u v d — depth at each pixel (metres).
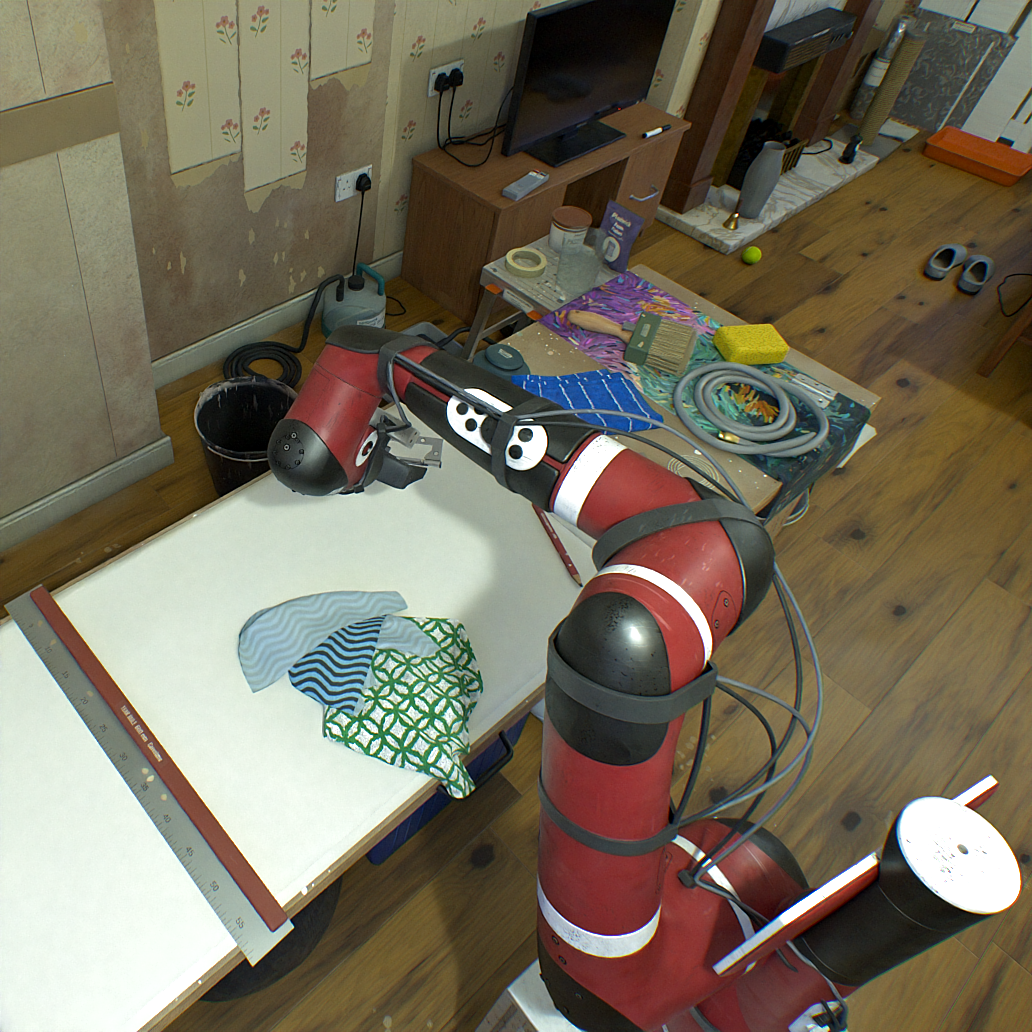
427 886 1.691
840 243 3.423
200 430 2.286
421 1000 1.555
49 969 0.935
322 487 0.943
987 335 3.022
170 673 1.190
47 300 1.899
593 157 2.859
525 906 1.671
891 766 1.894
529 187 2.665
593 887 0.702
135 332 2.119
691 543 0.682
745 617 0.689
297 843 1.036
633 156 2.960
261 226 2.608
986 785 0.731
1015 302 3.170
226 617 1.257
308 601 1.252
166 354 2.660
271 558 1.335
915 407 2.740
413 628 1.240
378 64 2.536
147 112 2.136
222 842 1.023
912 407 2.740
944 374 2.862
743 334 1.701
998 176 3.795
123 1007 0.912
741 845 0.865
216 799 1.070
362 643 1.192
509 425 0.790
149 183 2.260
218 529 1.372
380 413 1.108
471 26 2.694
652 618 0.619
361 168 2.731
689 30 2.974
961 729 1.961
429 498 1.432
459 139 2.922
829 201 3.659
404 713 1.115
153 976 0.933
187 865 1.013
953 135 4.067
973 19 3.934
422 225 2.940
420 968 1.591
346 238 2.891
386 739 1.104
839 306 3.119
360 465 0.995
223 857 1.011
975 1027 1.551
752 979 0.859
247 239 2.601
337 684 1.149
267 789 1.081
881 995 1.582
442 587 1.306
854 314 3.086
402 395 0.891
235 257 2.612
